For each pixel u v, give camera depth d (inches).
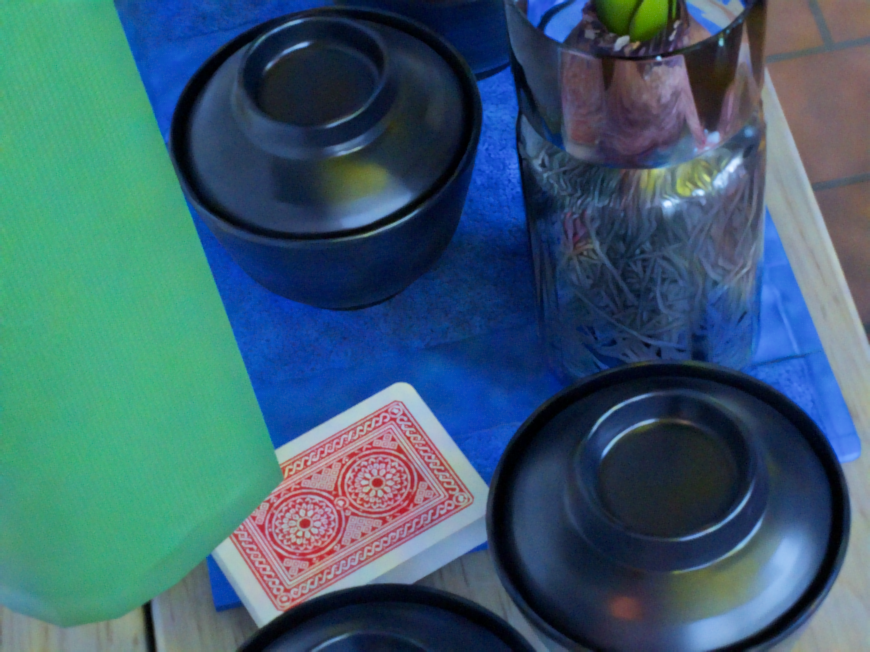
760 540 25.38
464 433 30.66
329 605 26.18
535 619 25.62
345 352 31.72
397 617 25.41
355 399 31.20
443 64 30.84
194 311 17.68
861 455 29.94
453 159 29.94
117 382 17.31
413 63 30.37
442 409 30.94
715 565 25.20
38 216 15.80
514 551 26.24
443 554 29.20
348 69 30.28
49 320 16.42
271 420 31.13
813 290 31.72
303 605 26.06
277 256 29.64
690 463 26.05
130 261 16.78
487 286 32.18
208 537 19.26
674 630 25.15
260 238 29.35
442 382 31.22
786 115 57.00
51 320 16.44
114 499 18.06
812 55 58.18
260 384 31.53
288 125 29.13
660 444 26.25
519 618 28.98
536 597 25.87
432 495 29.34
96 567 18.47
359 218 29.36
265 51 30.28
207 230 33.38
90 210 16.19
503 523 26.61
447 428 30.74
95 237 16.36
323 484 29.62
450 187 29.61
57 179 15.79
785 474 25.95
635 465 26.12
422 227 29.77
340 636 24.59
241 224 29.70
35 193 15.68
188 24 36.11
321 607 26.16
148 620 30.11
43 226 15.89
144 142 16.38
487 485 30.10
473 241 32.71
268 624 25.95
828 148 56.18
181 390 17.98
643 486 25.93
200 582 29.82
